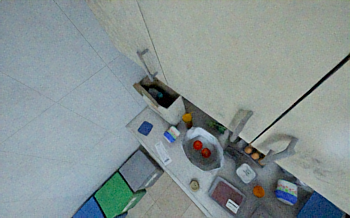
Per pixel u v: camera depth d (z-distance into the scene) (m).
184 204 1.524
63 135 0.803
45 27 0.514
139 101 1.120
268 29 0.152
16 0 0.436
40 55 0.546
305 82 0.164
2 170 0.673
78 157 0.978
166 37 0.304
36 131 0.687
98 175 1.272
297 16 0.127
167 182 1.653
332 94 0.153
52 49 0.562
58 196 1.047
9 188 0.746
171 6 0.228
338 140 0.188
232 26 0.179
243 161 0.901
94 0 0.443
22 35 0.484
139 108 1.169
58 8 0.511
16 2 0.438
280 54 0.162
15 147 0.659
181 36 0.265
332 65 0.135
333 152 0.208
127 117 1.121
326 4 0.110
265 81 0.203
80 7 0.553
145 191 1.598
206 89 0.343
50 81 0.616
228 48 0.208
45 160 0.808
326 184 0.275
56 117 0.720
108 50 0.724
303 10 0.122
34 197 0.895
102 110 0.905
